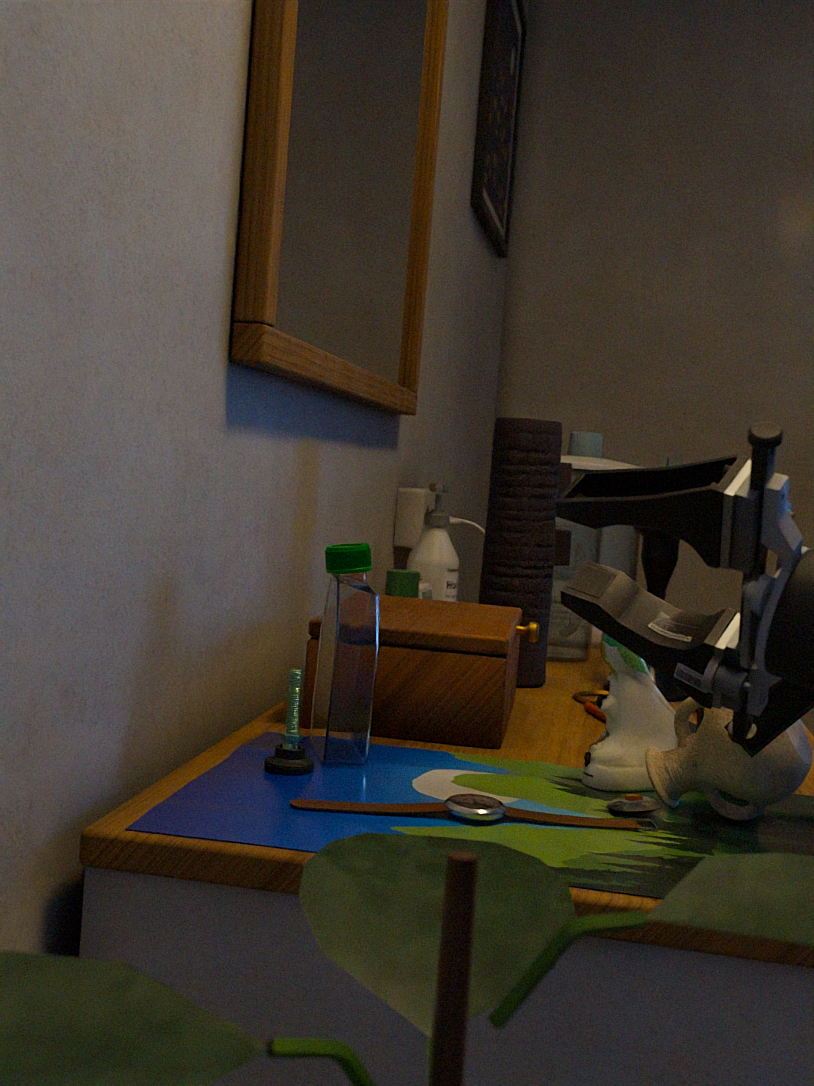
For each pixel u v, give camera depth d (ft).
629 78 9.275
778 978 2.139
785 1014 2.140
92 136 2.227
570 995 2.202
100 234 2.295
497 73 7.518
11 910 2.181
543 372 9.477
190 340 2.809
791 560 1.644
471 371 7.849
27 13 1.963
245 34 3.001
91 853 2.304
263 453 3.458
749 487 1.613
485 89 7.059
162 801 2.509
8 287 1.977
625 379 9.375
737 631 1.809
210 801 2.543
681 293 9.278
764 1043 2.148
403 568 5.951
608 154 9.325
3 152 1.926
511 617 3.699
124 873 2.336
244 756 2.938
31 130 2.007
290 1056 0.993
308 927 2.279
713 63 9.168
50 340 2.135
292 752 2.816
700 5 9.167
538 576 4.208
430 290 6.014
